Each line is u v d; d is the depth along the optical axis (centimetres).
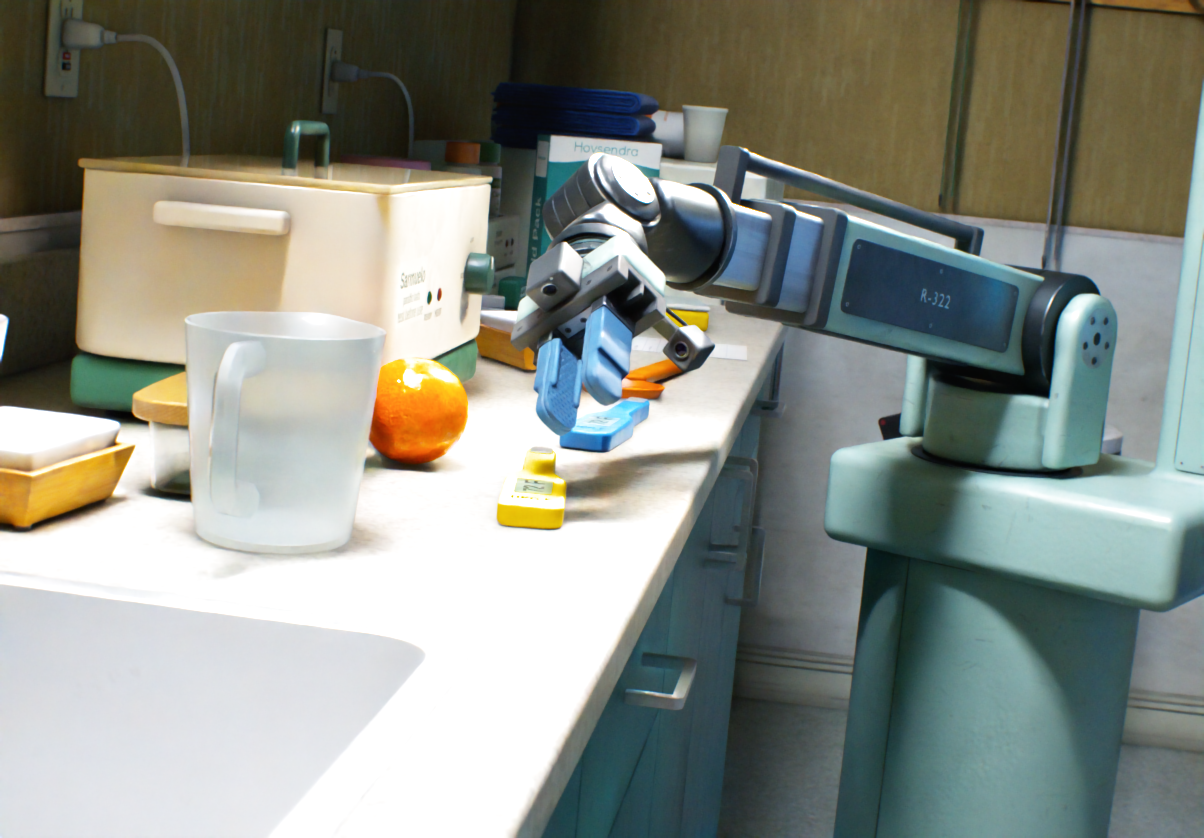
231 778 95.2
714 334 241.4
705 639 210.5
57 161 176.0
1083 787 178.2
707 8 379.1
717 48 379.9
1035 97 372.0
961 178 376.3
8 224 164.8
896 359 382.2
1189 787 359.3
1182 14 365.7
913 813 178.9
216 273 140.3
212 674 94.8
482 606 100.4
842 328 152.7
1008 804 176.0
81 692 96.0
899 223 378.5
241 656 94.5
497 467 139.6
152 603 95.0
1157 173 370.5
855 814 185.1
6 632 96.3
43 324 166.8
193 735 95.3
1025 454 173.5
